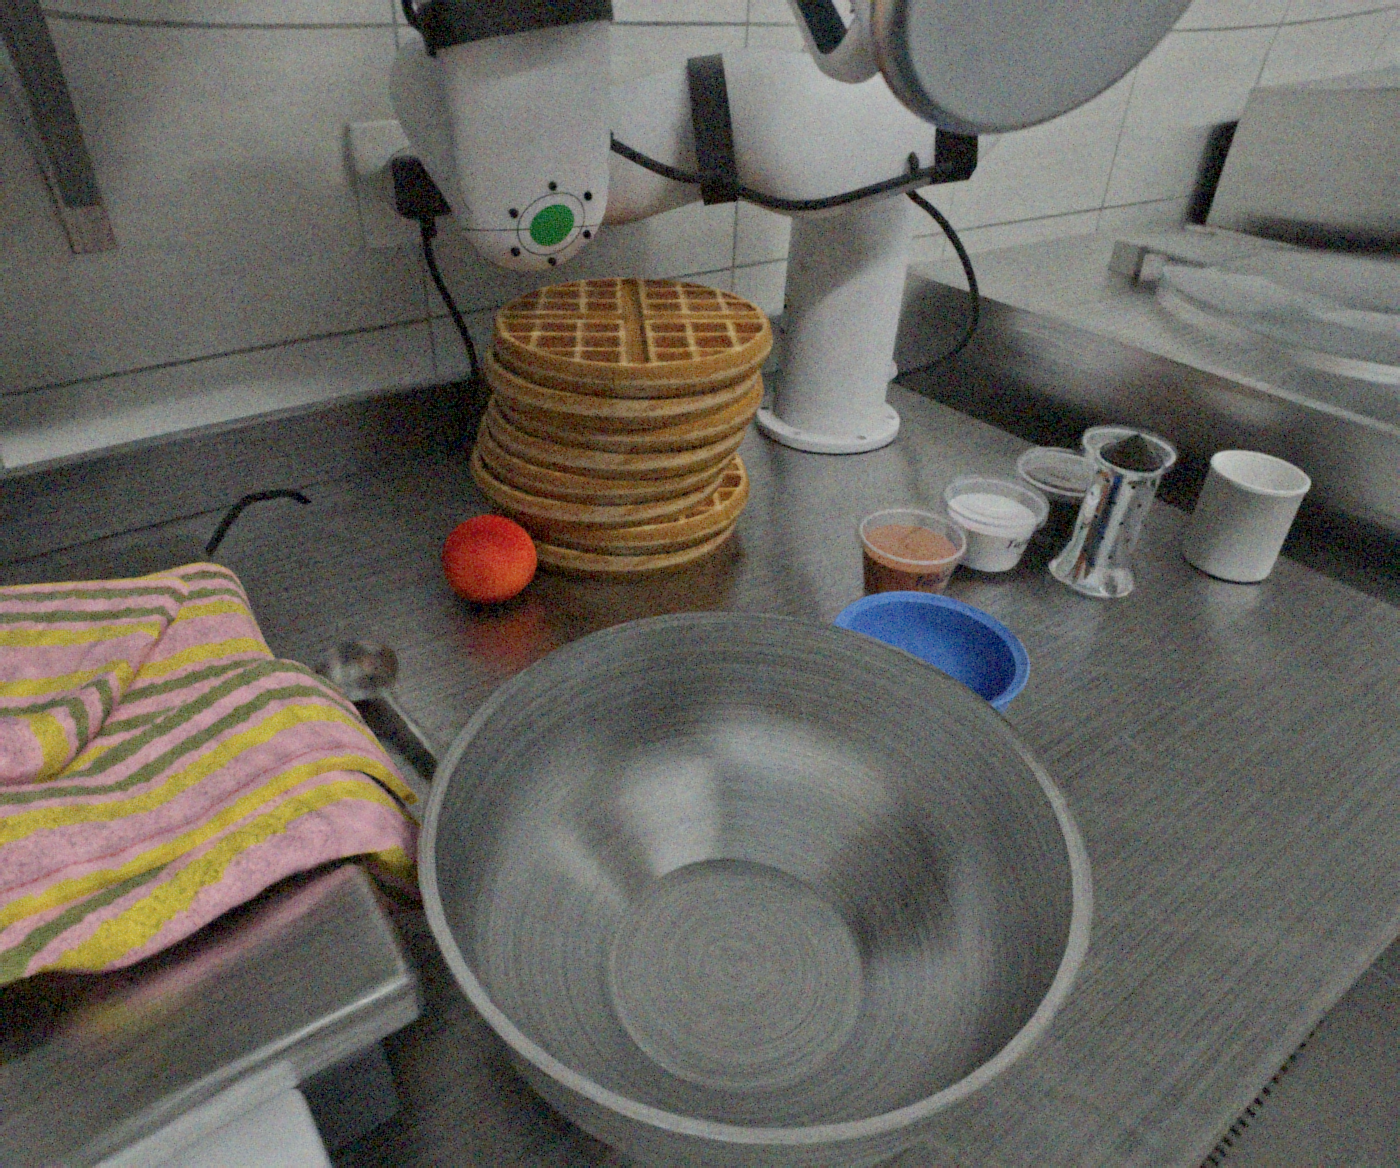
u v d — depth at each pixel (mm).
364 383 699
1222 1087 325
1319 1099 816
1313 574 619
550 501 560
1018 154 1011
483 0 381
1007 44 200
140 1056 236
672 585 584
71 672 343
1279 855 414
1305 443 658
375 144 618
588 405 514
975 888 352
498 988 314
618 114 561
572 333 542
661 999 346
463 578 537
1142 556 631
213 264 599
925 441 780
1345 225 1100
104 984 253
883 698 390
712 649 404
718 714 418
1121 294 857
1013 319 830
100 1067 234
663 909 379
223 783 297
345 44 583
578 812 390
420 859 285
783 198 558
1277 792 447
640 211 598
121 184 549
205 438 620
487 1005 247
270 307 634
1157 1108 318
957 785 370
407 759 450
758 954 363
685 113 573
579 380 506
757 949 365
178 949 262
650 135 567
